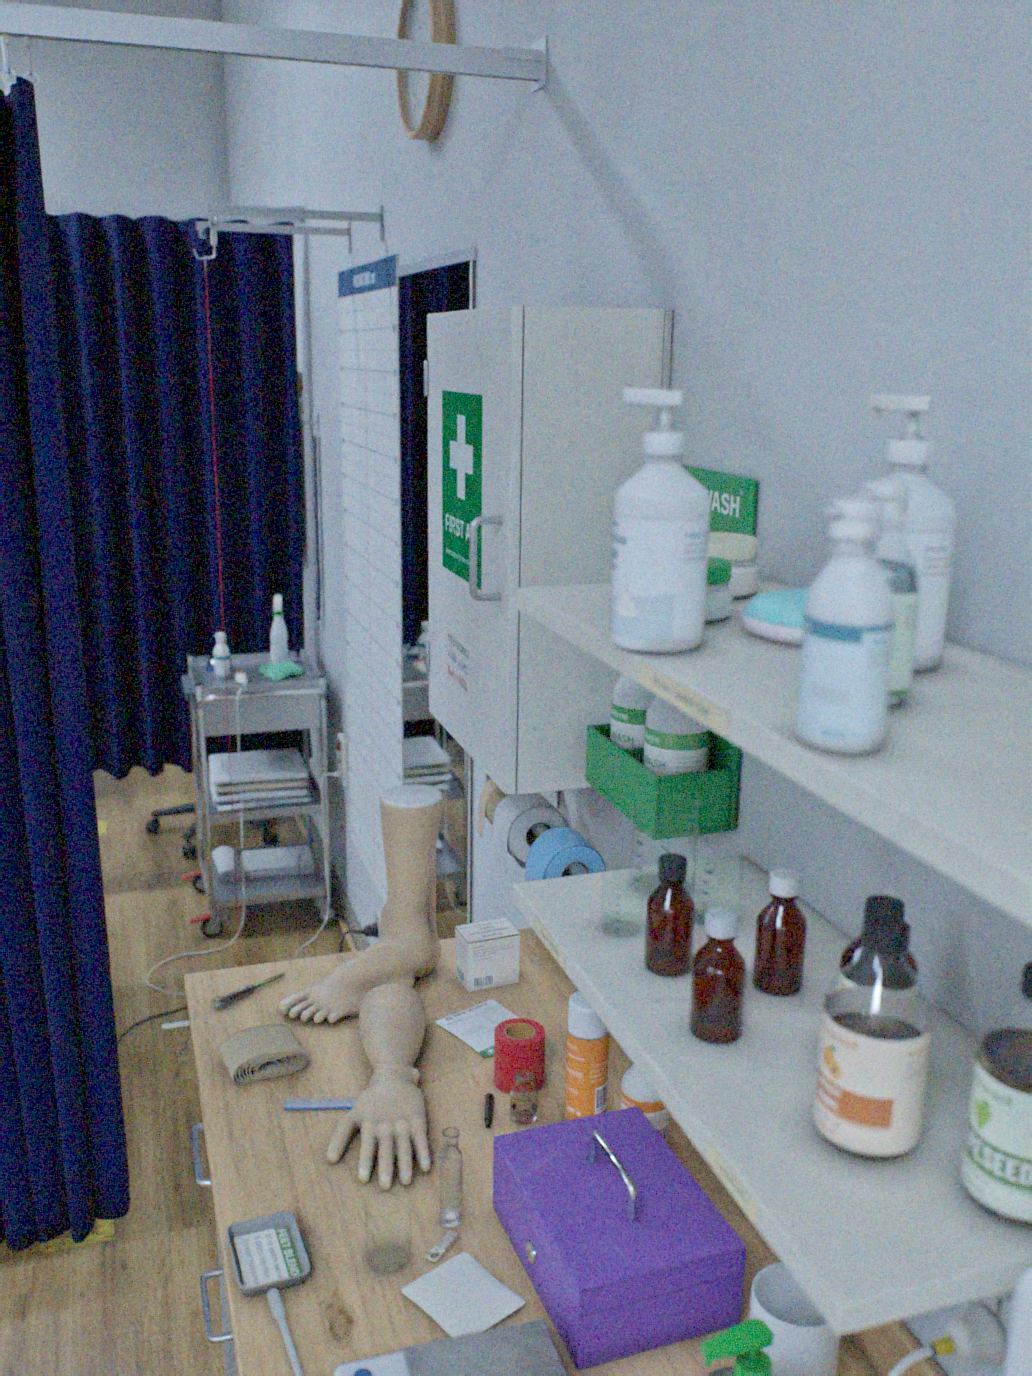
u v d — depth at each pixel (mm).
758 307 1289
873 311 1099
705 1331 1231
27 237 1620
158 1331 2392
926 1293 753
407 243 2696
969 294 977
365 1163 1453
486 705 1626
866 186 1096
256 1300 1267
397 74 2500
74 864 1877
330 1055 1710
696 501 933
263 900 3999
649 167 1514
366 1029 1689
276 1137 1530
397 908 1860
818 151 1164
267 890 4083
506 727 1548
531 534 1491
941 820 622
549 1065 1694
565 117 1765
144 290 3890
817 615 715
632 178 1564
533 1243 1278
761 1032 1029
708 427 1414
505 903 2329
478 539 1607
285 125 4196
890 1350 1159
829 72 1138
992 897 576
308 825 4402
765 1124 905
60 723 1815
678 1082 956
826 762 709
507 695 1536
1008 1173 791
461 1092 1629
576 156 1736
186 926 4073
